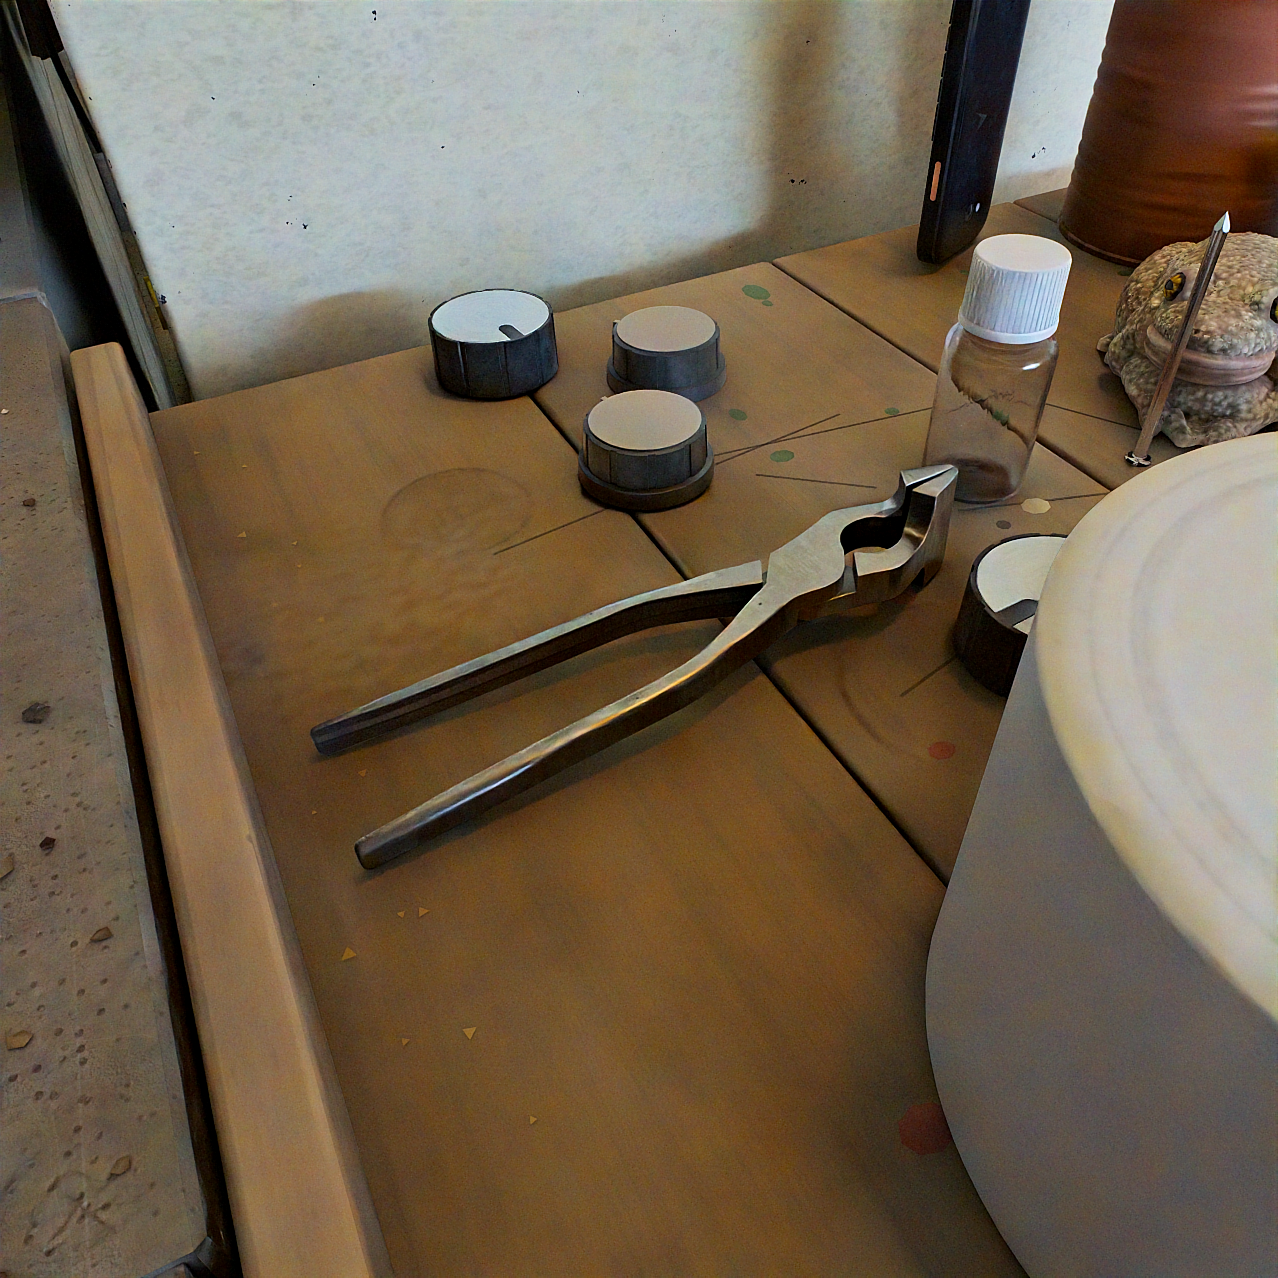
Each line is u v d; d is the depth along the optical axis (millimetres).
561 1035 218
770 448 383
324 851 255
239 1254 162
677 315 418
